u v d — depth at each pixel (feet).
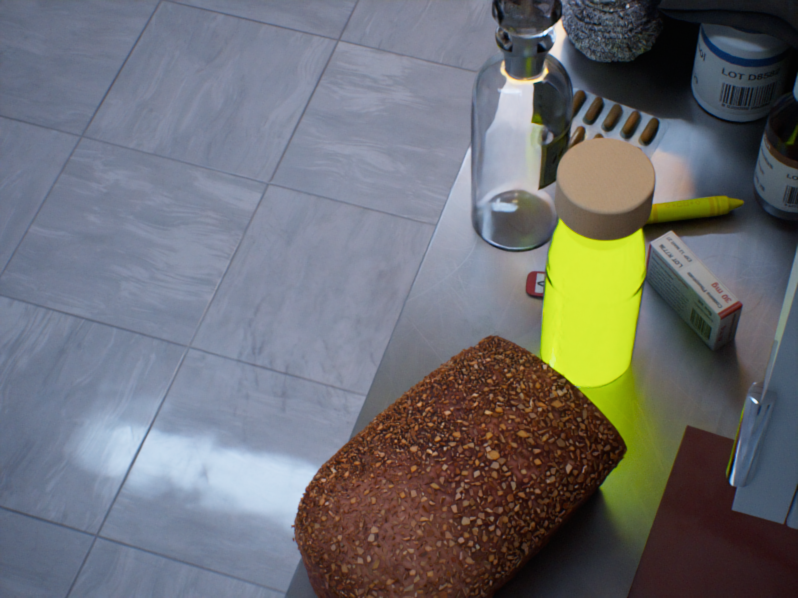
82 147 8.226
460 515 3.220
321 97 8.381
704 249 4.019
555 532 3.545
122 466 7.174
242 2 8.782
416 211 7.944
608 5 4.255
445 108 8.318
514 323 3.907
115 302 7.677
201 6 8.772
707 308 3.767
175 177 8.101
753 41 4.028
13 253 7.855
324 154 8.163
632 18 4.226
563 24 4.362
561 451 3.342
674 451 3.698
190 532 6.983
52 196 8.050
